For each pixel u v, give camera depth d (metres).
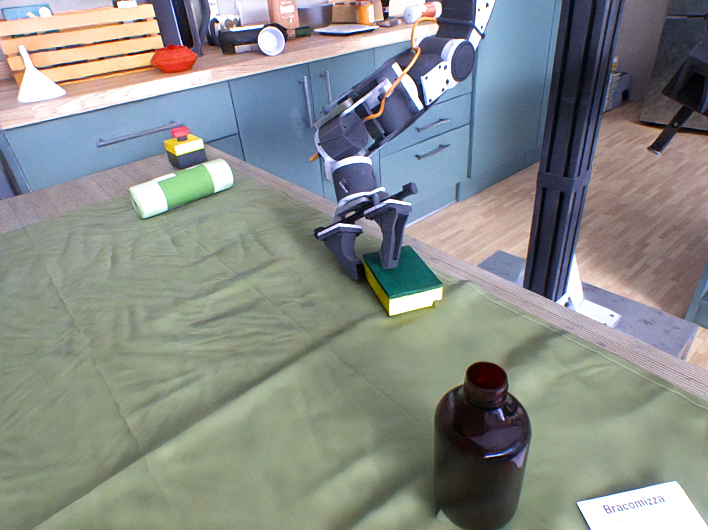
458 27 0.701
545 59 2.432
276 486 0.388
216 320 0.584
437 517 0.348
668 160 2.752
